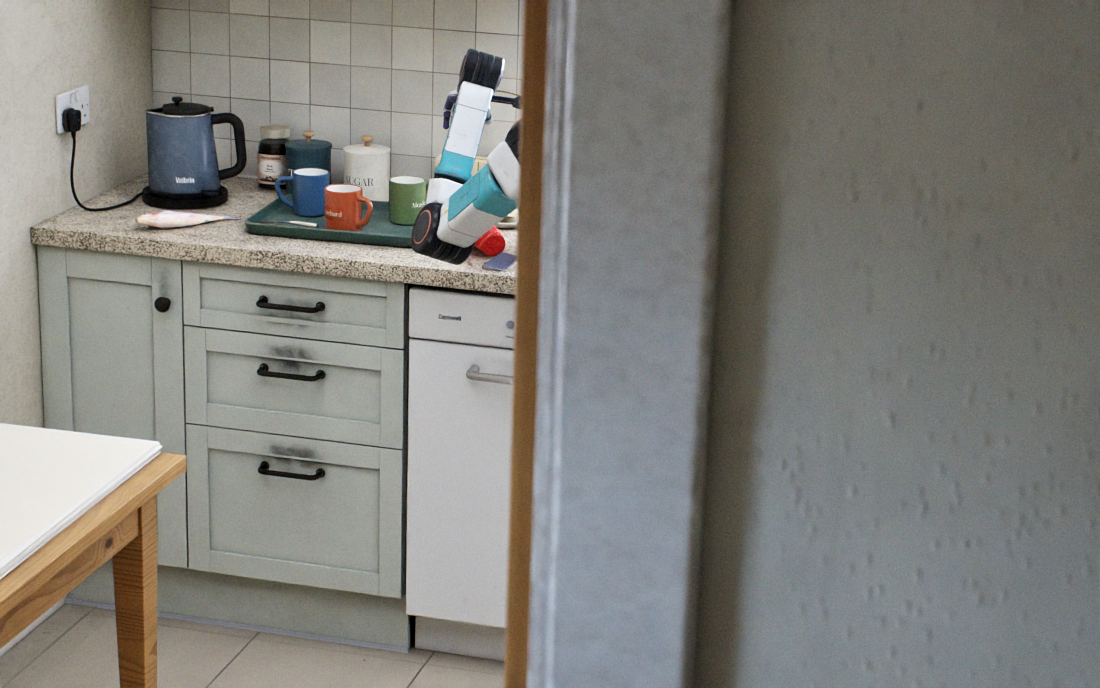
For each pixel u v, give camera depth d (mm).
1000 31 891
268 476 4595
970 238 919
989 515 953
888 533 967
